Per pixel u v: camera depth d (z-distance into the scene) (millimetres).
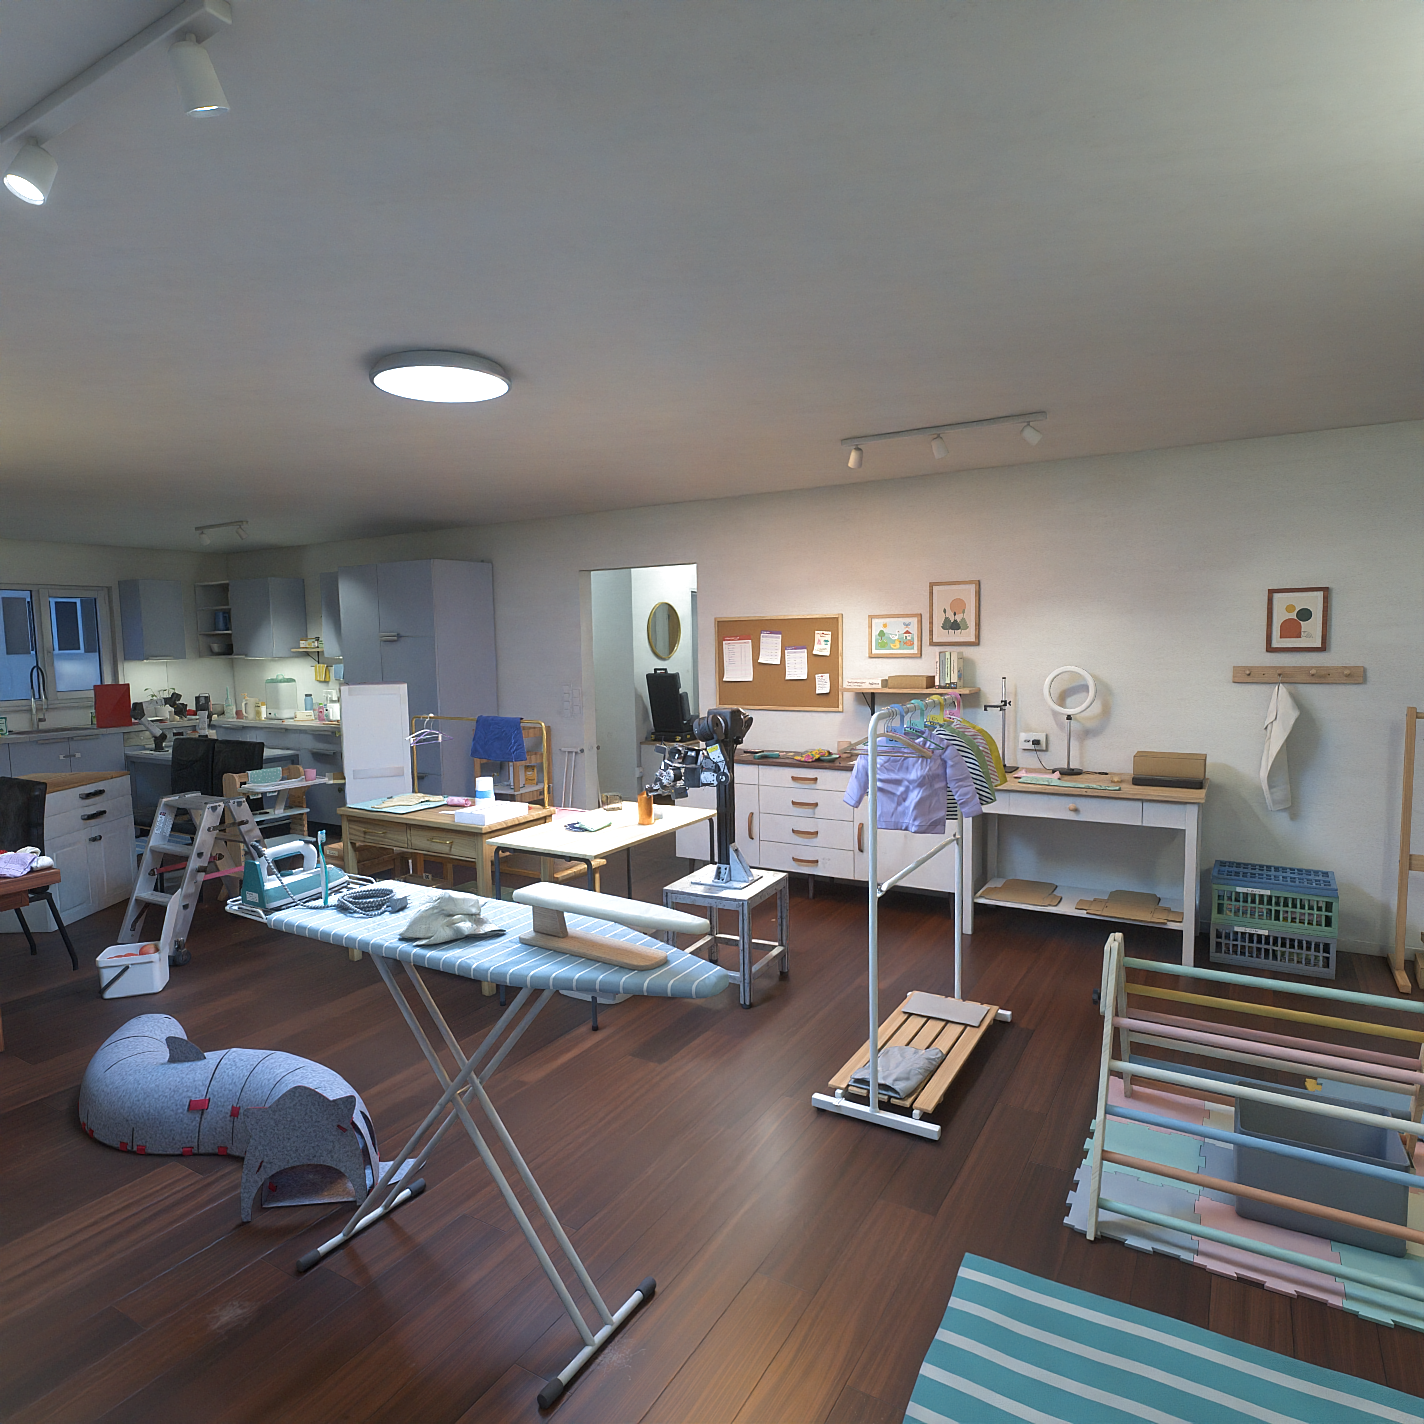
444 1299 2135
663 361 2911
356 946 2019
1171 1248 2244
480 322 2520
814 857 5185
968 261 2172
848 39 1351
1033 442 3725
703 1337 2003
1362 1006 3659
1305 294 2435
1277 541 4283
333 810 7204
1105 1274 2173
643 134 1594
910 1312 2064
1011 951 4366
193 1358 1973
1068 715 4723
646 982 1733
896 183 1787
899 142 1638
